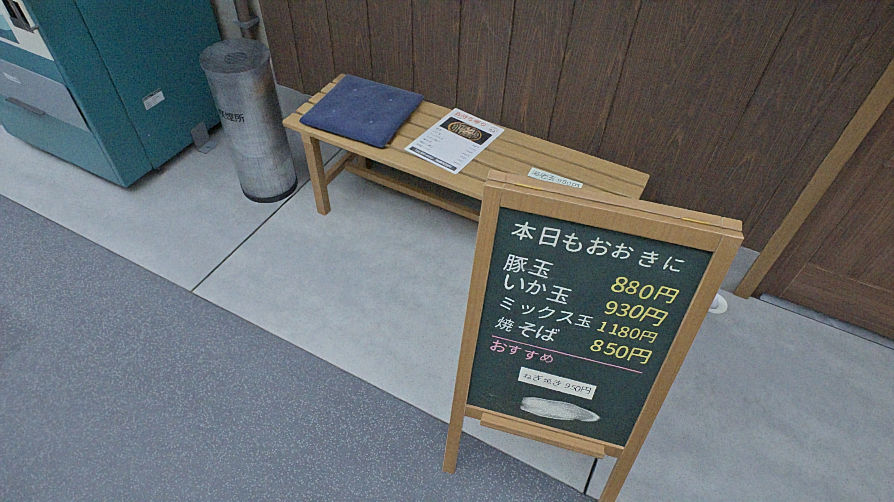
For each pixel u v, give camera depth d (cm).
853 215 170.3
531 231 107.7
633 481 157.9
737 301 201.0
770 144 161.8
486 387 135.1
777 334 192.1
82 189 229.9
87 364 177.4
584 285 111.4
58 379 173.7
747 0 140.6
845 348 189.1
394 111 193.8
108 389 172.0
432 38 192.1
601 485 156.9
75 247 209.3
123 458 158.3
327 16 206.7
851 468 162.1
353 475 156.9
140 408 168.2
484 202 106.0
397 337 187.1
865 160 157.1
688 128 170.2
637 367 119.5
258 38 232.4
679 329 110.7
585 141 190.6
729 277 199.2
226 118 198.9
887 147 152.2
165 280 200.3
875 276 180.1
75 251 208.0
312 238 215.5
